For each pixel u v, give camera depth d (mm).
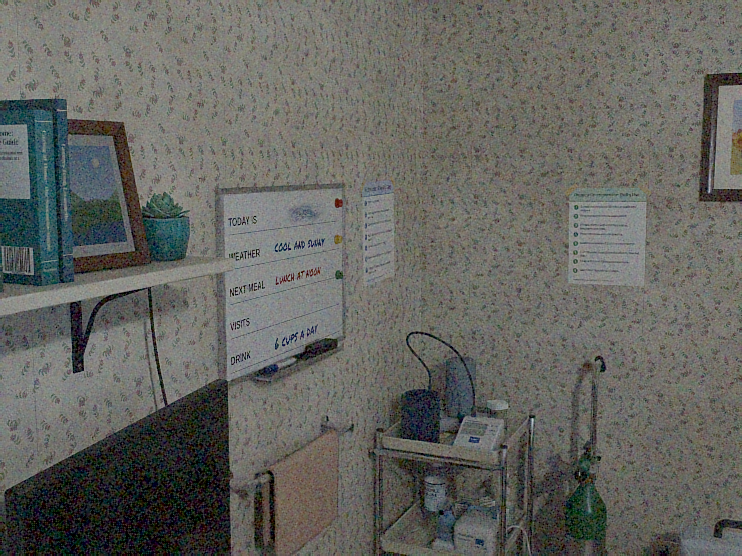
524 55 2558
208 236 1690
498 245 2656
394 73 2486
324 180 2124
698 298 2438
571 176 2543
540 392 2655
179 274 1248
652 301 2490
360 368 2379
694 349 2458
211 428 1483
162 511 1331
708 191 2384
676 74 2395
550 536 2694
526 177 2597
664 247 2460
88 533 1145
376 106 2384
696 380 2465
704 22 2352
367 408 2437
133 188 1274
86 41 1361
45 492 1055
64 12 1316
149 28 1497
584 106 2505
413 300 2719
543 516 2696
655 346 2501
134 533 1255
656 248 2469
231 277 1754
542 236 2598
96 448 1165
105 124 1250
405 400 2420
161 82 1535
